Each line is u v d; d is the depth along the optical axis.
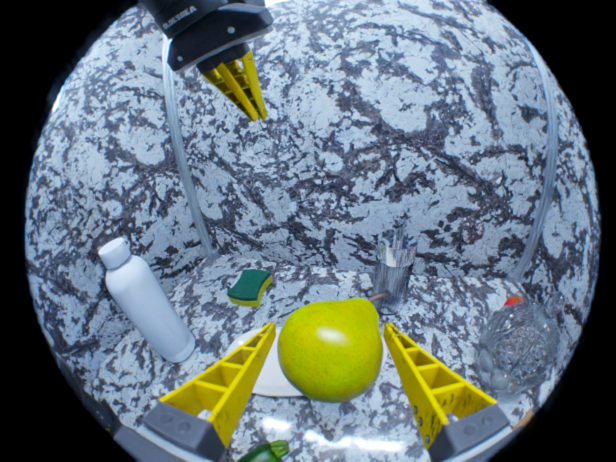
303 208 0.408
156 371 0.230
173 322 0.242
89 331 0.199
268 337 0.101
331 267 0.461
